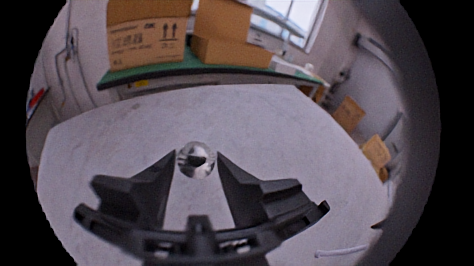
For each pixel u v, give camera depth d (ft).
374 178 0.807
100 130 0.511
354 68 8.237
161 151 0.589
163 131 0.685
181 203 0.438
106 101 2.498
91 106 2.139
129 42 0.792
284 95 1.561
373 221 0.357
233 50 1.450
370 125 7.939
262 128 0.933
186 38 2.147
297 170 0.715
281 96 1.502
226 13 1.630
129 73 0.914
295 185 0.178
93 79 1.766
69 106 1.367
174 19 0.901
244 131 0.861
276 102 1.327
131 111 0.716
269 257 0.314
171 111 0.825
